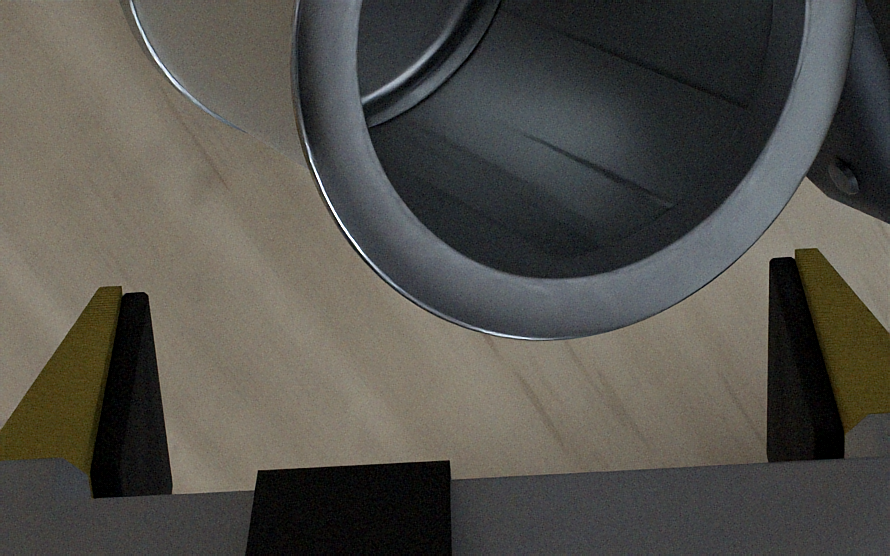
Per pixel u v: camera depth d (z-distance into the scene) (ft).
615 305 0.820
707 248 0.830
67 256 0.976
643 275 0.822
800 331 0.600
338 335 1.039
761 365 1.141
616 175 0.881
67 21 0.949
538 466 1.102
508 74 0.976
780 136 0.831
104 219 0.978
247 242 1.009
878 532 0.454
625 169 0.880
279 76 0.812
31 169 0.959
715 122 0.859
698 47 0.880
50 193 0.965
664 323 1.111
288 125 0.830
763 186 0.833
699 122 0.866
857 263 1.149
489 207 0.891
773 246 1.125
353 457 1.058
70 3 0.948
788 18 0.831
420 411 1.067
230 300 1.012
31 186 0.961
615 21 0.930
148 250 0.990
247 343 1.021
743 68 0.855
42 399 0.583
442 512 0.456
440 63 1.013
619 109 0.907
